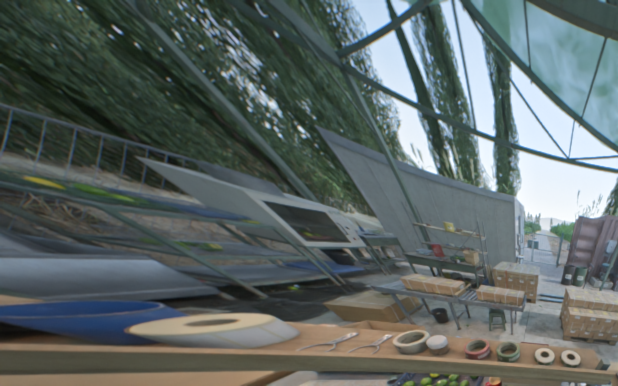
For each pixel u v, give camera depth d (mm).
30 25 3514
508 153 8807
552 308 3990
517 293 2468
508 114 8288
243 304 2511
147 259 2248
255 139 3245
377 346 532
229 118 4772
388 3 6808
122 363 423
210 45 4693
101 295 2144
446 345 540
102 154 3883
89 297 2123
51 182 2176
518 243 4979
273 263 3093
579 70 2289
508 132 8270
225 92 4879
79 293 2103
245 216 2669
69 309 469
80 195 2195
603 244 5931
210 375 955
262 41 4996
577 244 5862
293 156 5138
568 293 2785
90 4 4587
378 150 6830
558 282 6126
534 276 3569
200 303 2435
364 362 445
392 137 7259
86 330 451
